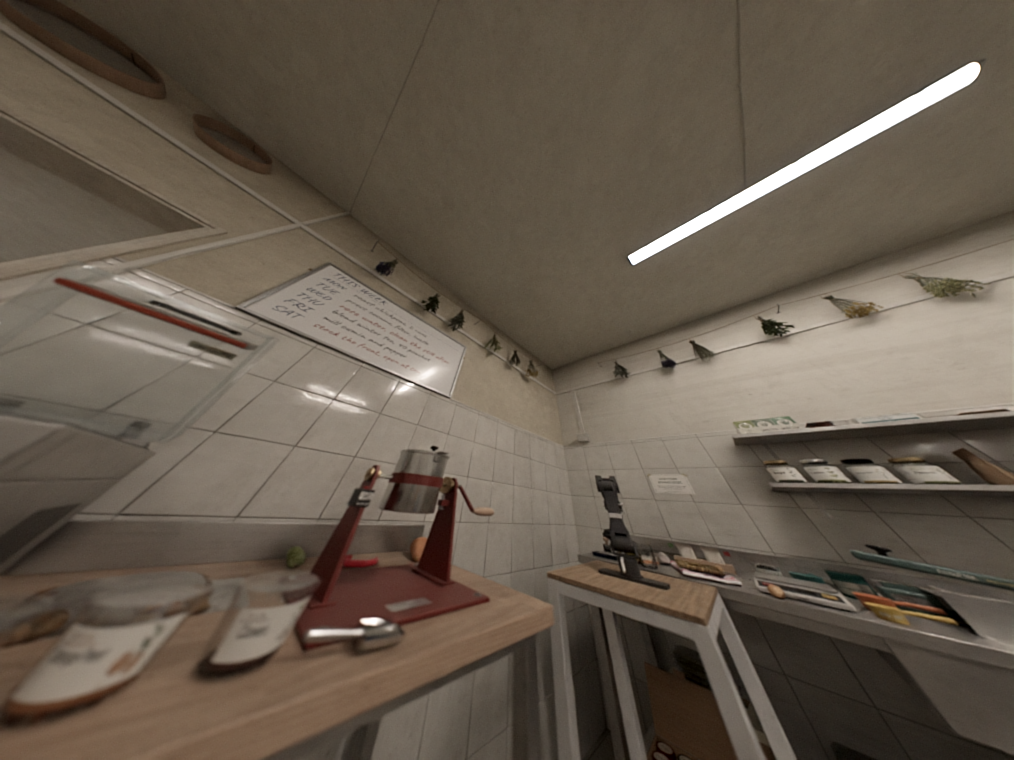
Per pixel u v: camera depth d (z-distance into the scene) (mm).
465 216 1447
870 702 747
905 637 529
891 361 1151
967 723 459
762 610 688
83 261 595
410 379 1176
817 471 996
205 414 626
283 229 1065
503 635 370
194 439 591
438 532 610
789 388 1340
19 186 1523
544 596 1146
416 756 603
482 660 369
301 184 1310
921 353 1106
